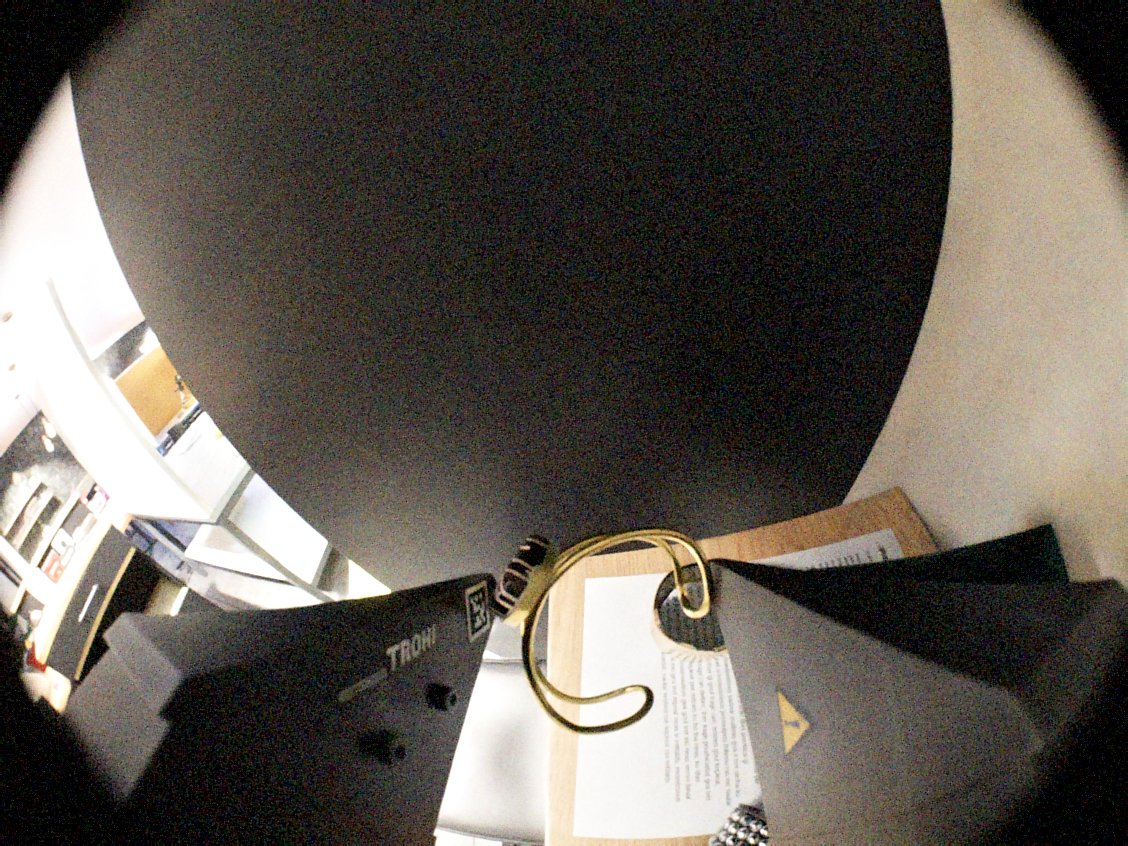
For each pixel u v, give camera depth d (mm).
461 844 505
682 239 143
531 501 267
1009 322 87
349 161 111
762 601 53
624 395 201
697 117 106
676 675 159
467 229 139
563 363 187
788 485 265
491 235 142
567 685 168
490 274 154
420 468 243
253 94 75
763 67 86
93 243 662
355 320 165
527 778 294
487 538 307
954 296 126
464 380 193
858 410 210
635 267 152
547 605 428
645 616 193
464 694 64
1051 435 65
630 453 233
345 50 76
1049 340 62
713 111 103
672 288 159
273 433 220
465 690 65
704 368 189
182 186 92
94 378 367
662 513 282
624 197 131
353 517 294
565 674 174
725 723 130
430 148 114
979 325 110
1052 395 64
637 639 182
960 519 136
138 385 1987
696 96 100
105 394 408
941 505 156
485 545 316
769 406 207
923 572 90
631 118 108
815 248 139
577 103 105
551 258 150
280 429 217
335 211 126
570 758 132
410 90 95
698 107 103
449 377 191
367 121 101
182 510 753
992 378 107
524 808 257
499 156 119
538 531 297
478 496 264
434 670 56
